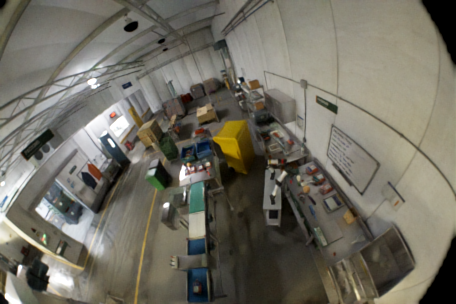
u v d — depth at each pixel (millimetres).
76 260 3082
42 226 2443
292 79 2383
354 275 846
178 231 3349
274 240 2465
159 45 9021
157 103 13237
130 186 5610
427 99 298
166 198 4408
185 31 8085
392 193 804
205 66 11650
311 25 1242
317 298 1323
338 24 865
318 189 2065
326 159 2112
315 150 2426
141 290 2251
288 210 2834
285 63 2365
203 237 2218
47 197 3710
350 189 1572
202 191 3038
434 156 303
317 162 2380
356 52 850
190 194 3082
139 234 3576
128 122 9416
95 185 5154
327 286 1292
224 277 2206
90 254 3288
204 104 10379
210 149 3968
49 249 2319
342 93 1306
